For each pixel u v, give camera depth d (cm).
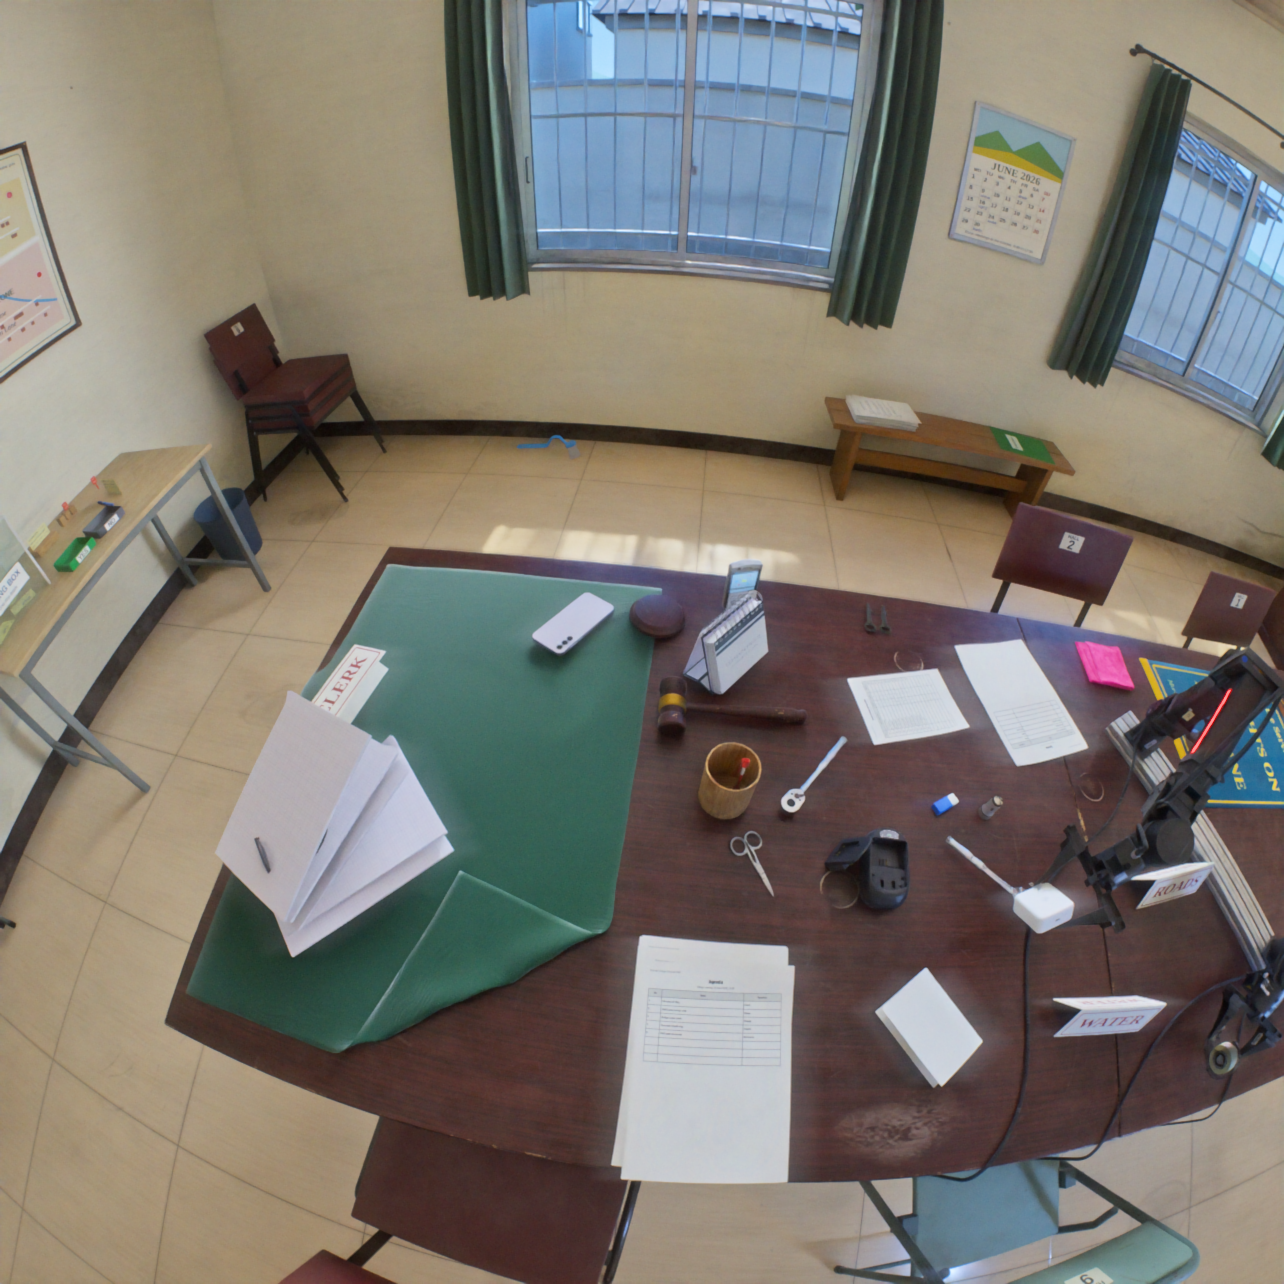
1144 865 54.7
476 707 102.7
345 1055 65.4
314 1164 103.5
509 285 225.0
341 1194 99.4
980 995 70.4
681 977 73.1
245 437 257.7
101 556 135.9
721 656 98.1
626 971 75.1
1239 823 83.1
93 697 184.4
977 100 138.1
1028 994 68.9
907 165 160.3
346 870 78.6
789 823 89.3
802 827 88.8
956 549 252.0
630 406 284.4
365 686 101.8
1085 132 130.6
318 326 259.6
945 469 259.1
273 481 286.8
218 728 185.2
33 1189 72.2
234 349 218.3
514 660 109.6
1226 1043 53.0
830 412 245.6
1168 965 68.2
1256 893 72.8
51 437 143.8
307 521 261.2
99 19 69.7
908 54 123.3
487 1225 68.9
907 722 101.3
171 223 163.7
